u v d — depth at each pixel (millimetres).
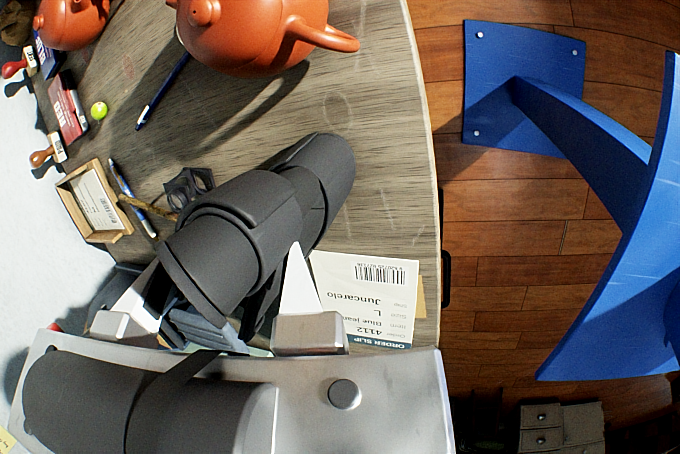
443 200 1077
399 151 201
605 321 173
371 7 148
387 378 52
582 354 203
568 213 947
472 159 1001
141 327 90
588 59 603
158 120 256
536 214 1013
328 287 309
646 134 609
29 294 337
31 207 350
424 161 198
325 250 281
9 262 303
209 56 130
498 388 1796
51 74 252
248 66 142
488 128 901
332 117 202
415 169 204
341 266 284
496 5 650
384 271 269
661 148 91
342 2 151
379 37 158
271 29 121
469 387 1890
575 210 926
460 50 793
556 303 1205
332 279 299
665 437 1063
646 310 147
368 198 232
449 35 776
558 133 466
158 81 228
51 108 315
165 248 62
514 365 1585
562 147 451
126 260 481
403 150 199
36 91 307
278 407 51
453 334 1587
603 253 955
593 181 331
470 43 756
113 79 243
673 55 55
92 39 195
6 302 287
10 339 280
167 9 181
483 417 1819
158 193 323
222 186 88
